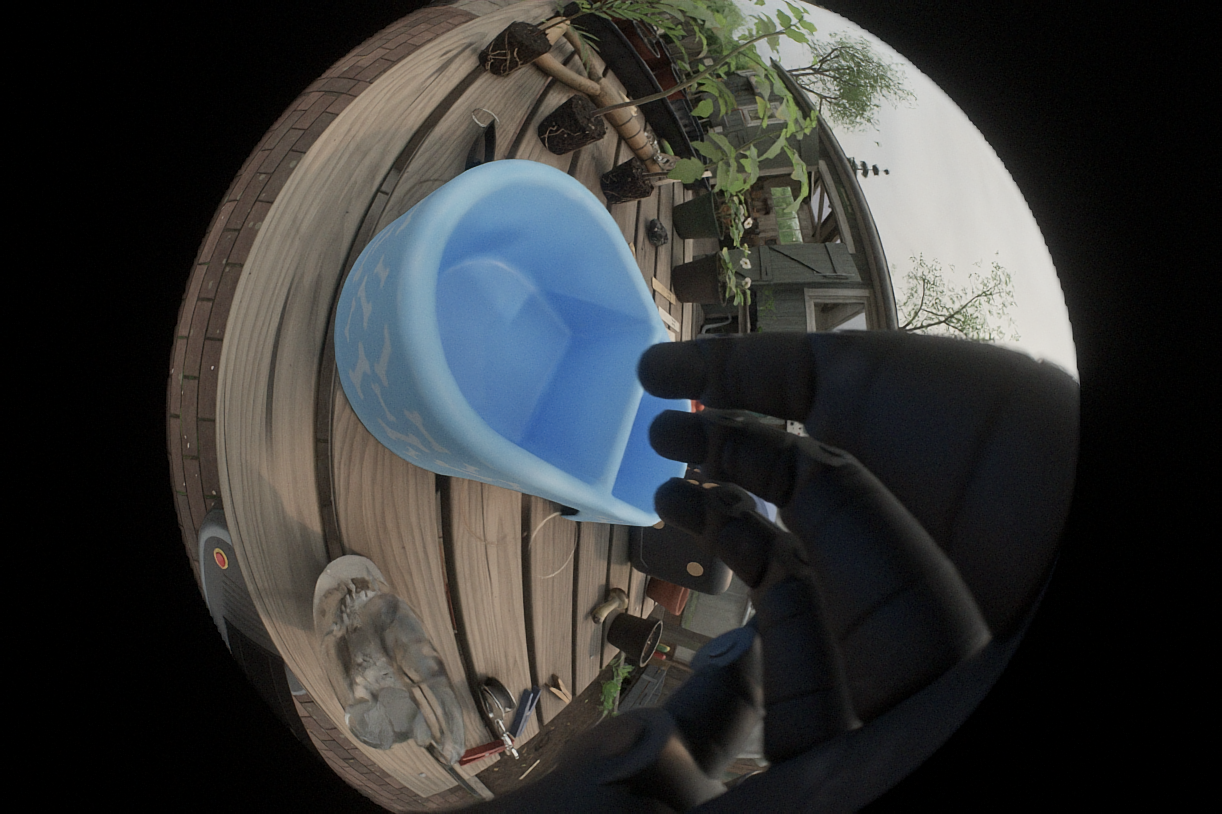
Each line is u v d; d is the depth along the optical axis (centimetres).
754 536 5.4
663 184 38.9
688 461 7.0
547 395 19.3
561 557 23.3
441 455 9.0
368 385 7.4
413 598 11.2
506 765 36.1
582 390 18.5
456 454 8.4
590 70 15.4
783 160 220.0
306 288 6.0
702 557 28.5
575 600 25.9
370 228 47.3
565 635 23.9
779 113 8.1
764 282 230.5
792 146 192.8
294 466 6.4
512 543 18.3
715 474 6.5
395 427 8.4
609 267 15.7
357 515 9.1
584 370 19.4
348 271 45.6
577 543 26.0
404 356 5.9
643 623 32.1
